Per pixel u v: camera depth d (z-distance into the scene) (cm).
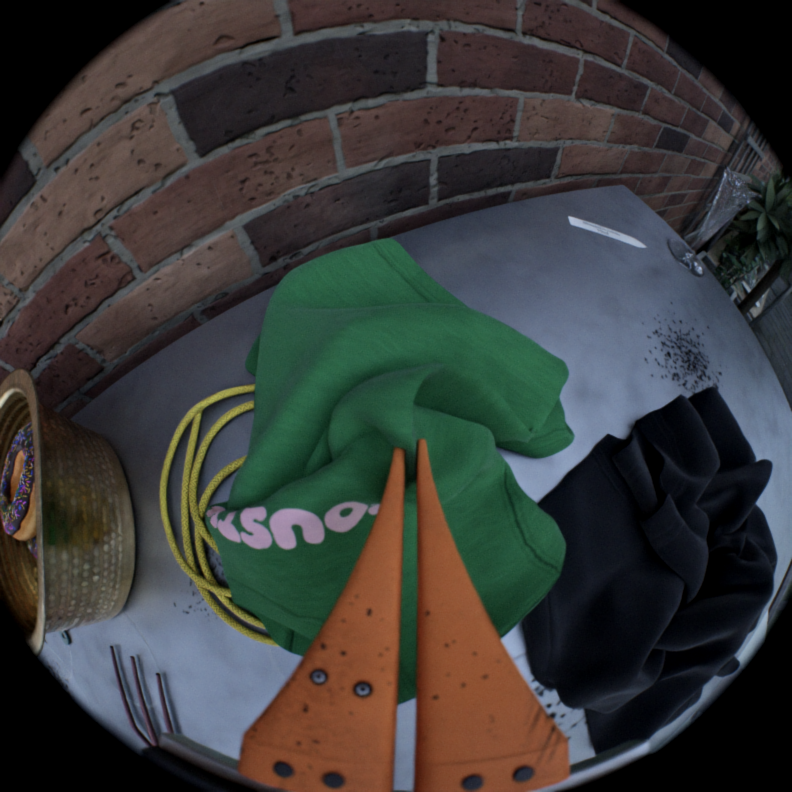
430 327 15.9
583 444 20.2
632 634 11.0
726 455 15.9
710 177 49.2
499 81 18.4
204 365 23.8
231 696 13.1
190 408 22.3
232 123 14.4
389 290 24.3
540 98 21.0
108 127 8.7
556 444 18.6
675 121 25.7
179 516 18.9
